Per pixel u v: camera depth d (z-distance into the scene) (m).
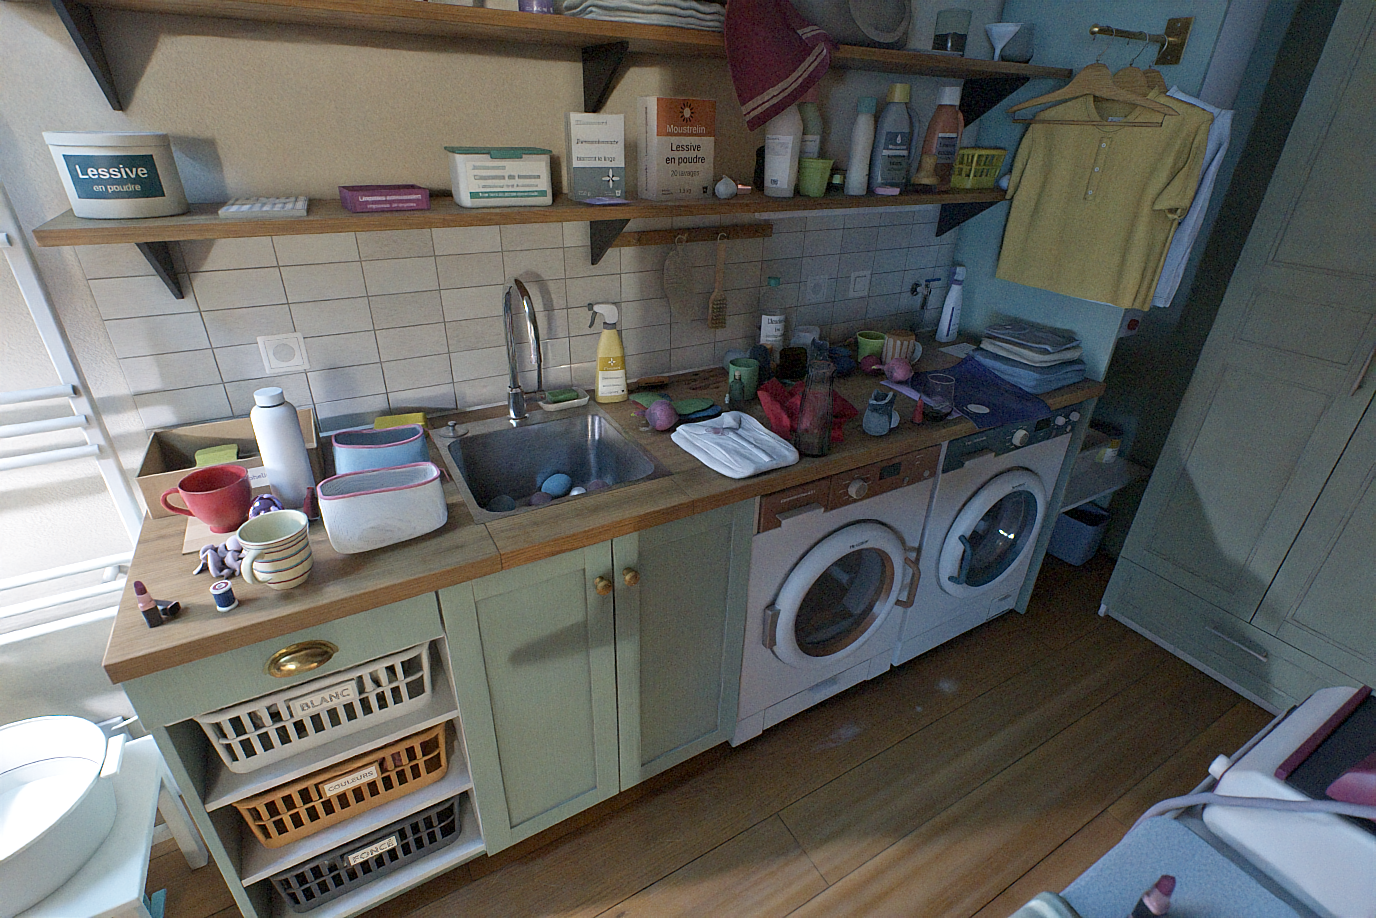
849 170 1.679
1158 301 1.689
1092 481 2.393
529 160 1.260
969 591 2.030
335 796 1.226
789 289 1.989
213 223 1.017
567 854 1.550
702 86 1.604
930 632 2.116
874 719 1.926
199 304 1.270
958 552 1.896
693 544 1.371
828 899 1.477
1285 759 0.691
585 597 1.279
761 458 1.389
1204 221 2.179
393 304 1.445
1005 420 1.693
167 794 1.387
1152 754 1.846
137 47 1.092
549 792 1.463
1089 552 2.620
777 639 1.638
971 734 1.889
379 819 1.273
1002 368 1.902
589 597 1.274
